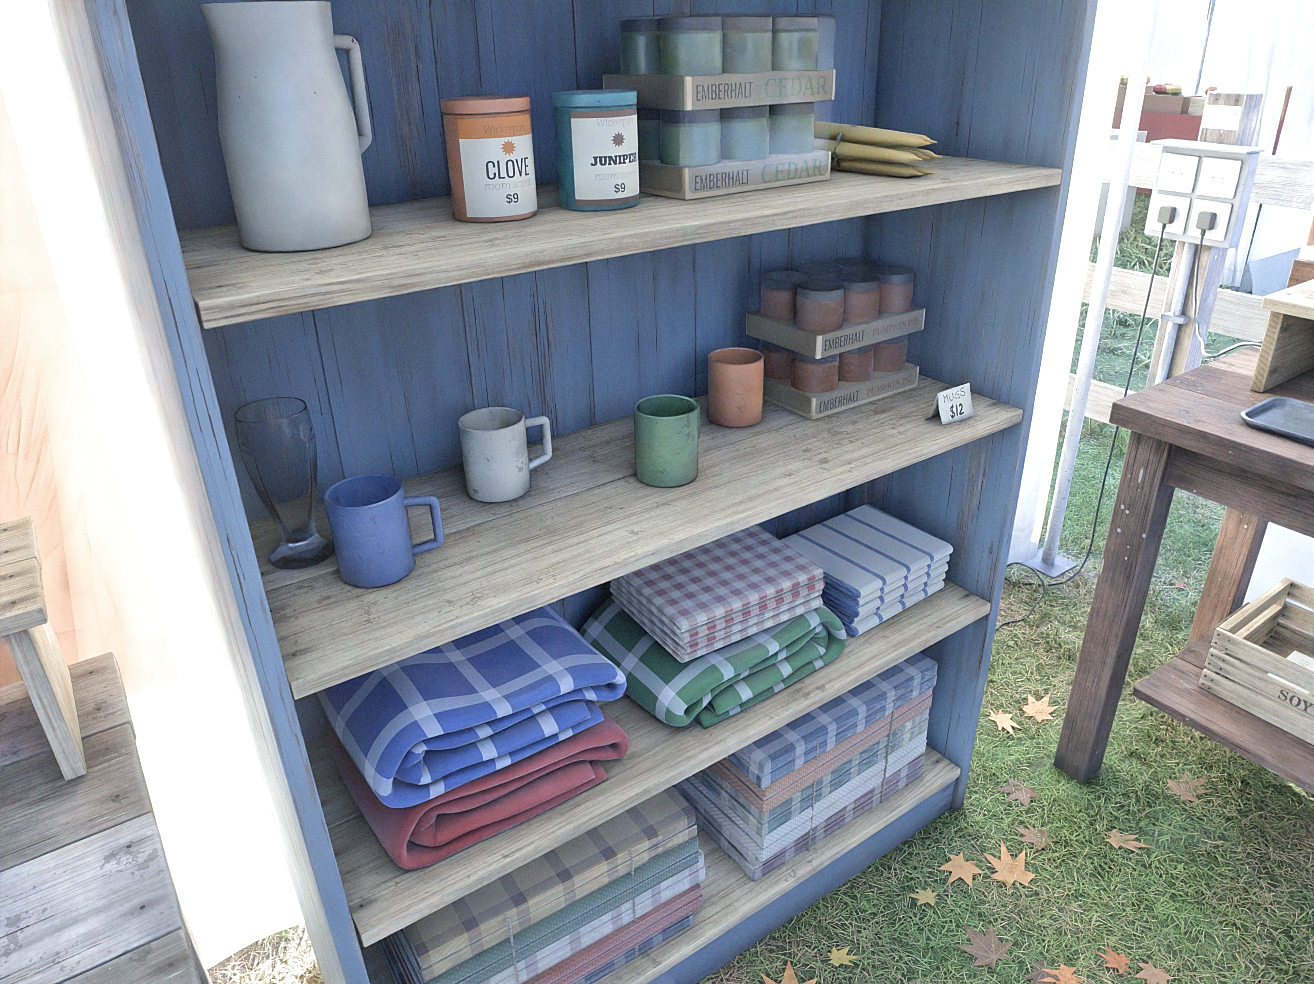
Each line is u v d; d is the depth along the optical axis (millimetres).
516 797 1135
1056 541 2559
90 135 776
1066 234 2121
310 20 774
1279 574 2105
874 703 1507
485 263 801
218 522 744
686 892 1385
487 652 1167
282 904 1515
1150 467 1536
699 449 1292
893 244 1527
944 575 1590
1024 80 1252
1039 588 2467
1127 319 4781
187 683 1274
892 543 1575
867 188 1099
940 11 1329
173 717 1278
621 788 1195
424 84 1059
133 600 1161
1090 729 1785
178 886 1375
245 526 759
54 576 1075
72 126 968
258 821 1430
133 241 691
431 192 1111
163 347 710
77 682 1015
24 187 926
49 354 1004
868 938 1530
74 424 1043
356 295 745
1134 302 3114
